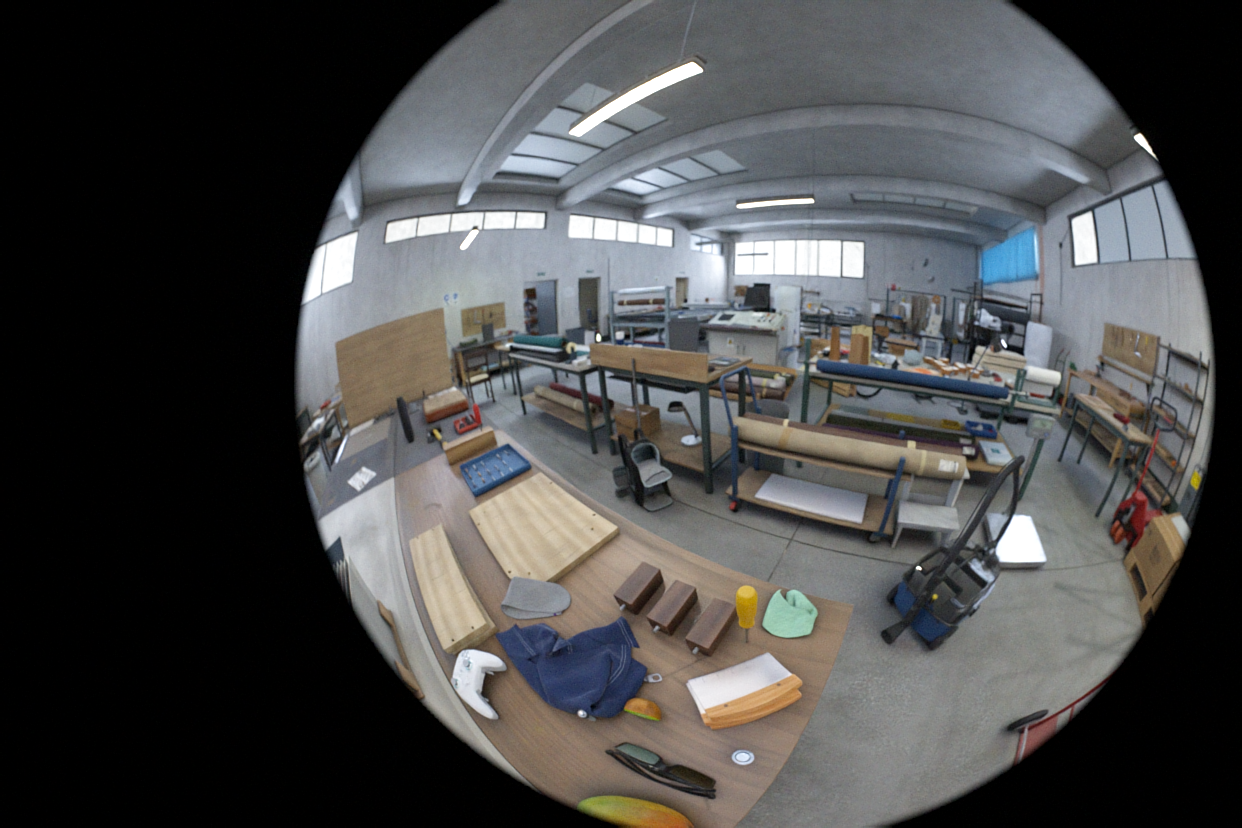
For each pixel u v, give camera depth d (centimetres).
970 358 619.4
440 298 376.2
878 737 44.0
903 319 794.8
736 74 241.3
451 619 20.4
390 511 34.9
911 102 246.7
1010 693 35.2
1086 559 82.1
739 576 56.0
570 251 704.6
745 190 712.5
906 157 435.8
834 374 216.1
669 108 317.3
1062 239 338.6
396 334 102.9
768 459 226.6
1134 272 125.4
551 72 126.4
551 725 13.2
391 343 98.9
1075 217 266.3
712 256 1371.4
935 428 244.8
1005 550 121.0
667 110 322.6
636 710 20.5
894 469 147.8
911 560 143.3
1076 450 220.9
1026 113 138.9
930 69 157.2
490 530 51.0
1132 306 147.8
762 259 1441.7
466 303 448.8
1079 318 321.7
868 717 55.7
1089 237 238.1
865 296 1275.2
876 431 236.3
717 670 33.6
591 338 981.3
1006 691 37.8
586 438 284.4
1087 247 254.6
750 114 355.6
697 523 183.4
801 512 175.1
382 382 92.5
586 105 266.0
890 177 553.0
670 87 258.4
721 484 227.9
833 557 154.5
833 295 1336.8
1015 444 263.8
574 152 416.3
